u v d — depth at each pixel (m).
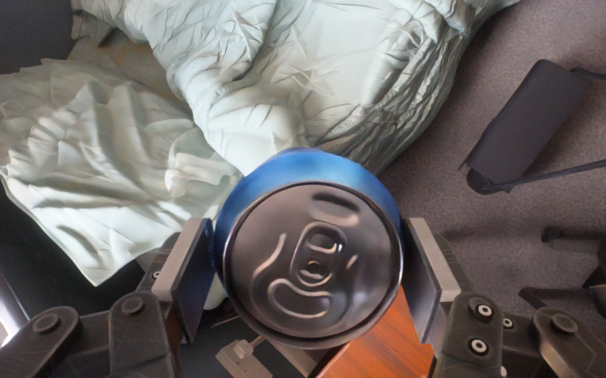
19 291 0.511
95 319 0.076
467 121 1.010
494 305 0.074
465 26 0.710
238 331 1.011
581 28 0.917
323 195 0.095
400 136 0.847
